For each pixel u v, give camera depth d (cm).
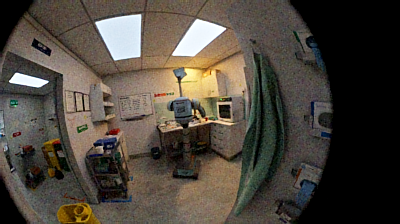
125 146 269.2
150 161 263.0
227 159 201.3
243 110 198.3
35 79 102.5
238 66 185.1
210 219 76.9
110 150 138.9
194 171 174.8
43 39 37.5
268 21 17.1
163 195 139.7
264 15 16.8
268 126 32.0
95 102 179.2
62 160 185.6
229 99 190.7
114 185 140.5
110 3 51.6
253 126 48.1
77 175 103.1
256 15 21.7
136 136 283.6
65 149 99.1
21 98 99.1
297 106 18.4
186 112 167.2
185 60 240.4
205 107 316.6
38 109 182.1
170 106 188.4
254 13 22.0
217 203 99.6
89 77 177.2
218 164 195.3
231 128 184.3
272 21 14.6
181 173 176.3
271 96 33.3
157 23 100.0
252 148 49.7
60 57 79.0
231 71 211.5
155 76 281.0
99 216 86.2
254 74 39.0
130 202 125.4
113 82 260.4
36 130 164.8
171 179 180.2
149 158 280.7
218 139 225.6
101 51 137.0
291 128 22.6
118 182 142.0
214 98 303.6
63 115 95.8
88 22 65.2
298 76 14.6
